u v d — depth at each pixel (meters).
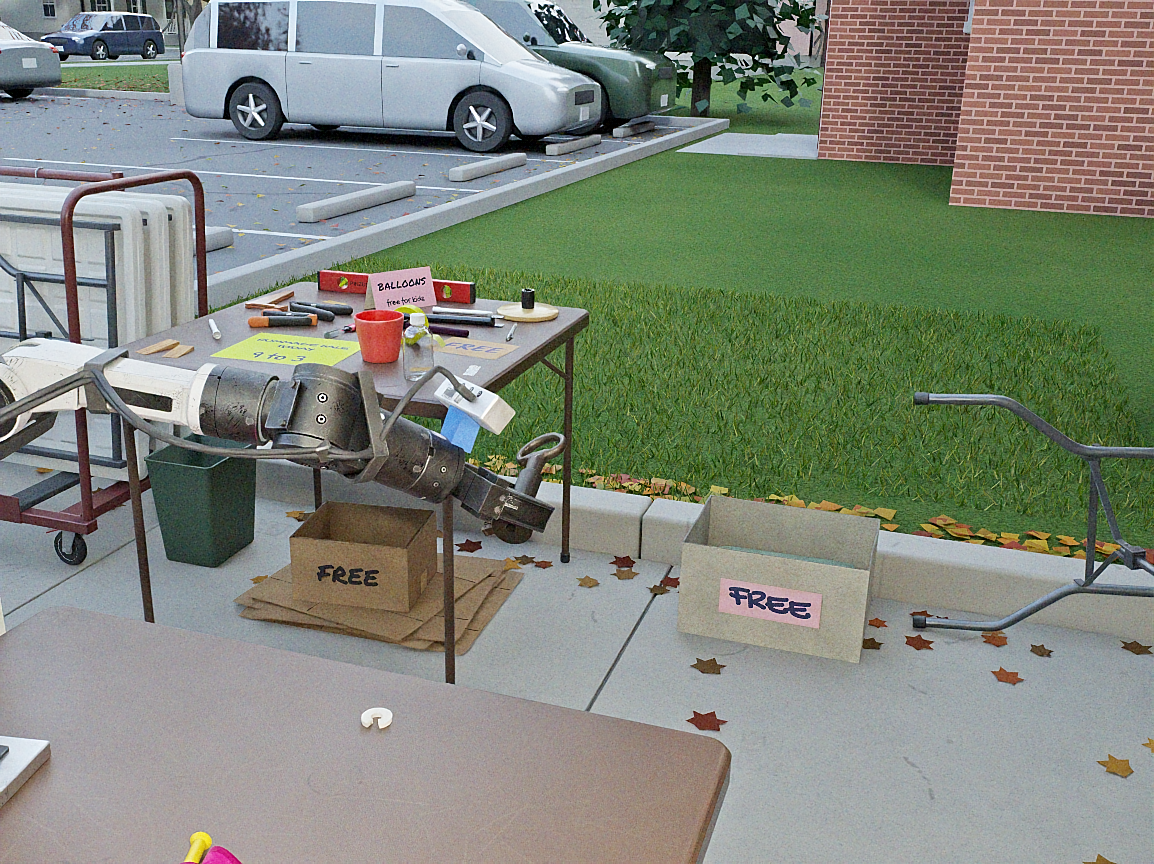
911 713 2.521
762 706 2.533
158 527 3.351
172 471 3.023
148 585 2.675
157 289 3.151
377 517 3.019
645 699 2.549
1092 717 2.523
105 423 3.194
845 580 2.663
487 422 0.952
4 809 1.052
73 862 0.988
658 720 2.472
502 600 2.963
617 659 2.722
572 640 2.788
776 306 6.250
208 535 3.068
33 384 0.903
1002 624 2.805
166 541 3.121
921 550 3.014
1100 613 2.874
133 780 1.097
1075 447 2.624
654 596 3.030
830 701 2.559
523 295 2.888
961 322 6.019
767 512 3.011
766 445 4.156
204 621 2.834
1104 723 2.502
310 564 2.831
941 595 2.989
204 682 1.262
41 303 3.135
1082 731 2.471
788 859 2.065
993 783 2.290
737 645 2.783
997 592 2.940
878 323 5.884
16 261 3.184
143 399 0.905
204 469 2.984
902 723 2.483
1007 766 2.345
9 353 0.906
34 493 3.126
